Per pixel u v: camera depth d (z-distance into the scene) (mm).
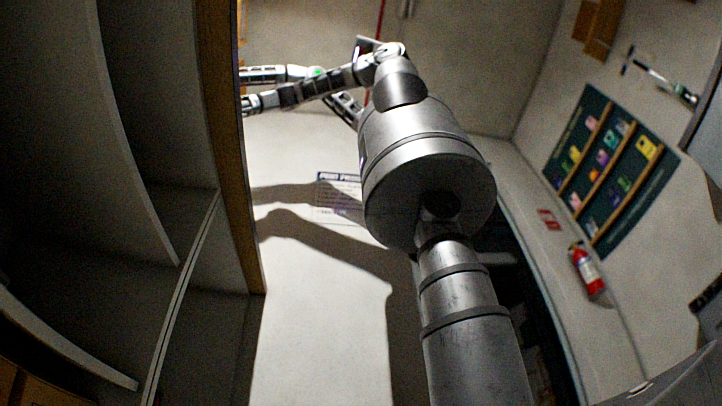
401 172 597
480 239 3347
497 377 310
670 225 828
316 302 1080
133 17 384
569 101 1671
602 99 1335
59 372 259
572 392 1796
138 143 571
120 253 462
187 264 507
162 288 447
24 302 315
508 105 2233
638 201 1061
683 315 628
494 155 2194
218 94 527
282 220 1391
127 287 428
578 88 1565
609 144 1282
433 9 1748
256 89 2156
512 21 1747
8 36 163
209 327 903
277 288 1104
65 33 191
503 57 1951
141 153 591
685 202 741
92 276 421
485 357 337
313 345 941
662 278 826
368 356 931
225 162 640
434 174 601
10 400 99
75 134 280
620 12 1033
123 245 442
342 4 1743
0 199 355
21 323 125
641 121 1042
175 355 791
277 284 1118
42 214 393
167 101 509
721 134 387
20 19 157
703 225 612
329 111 2305
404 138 646
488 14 1735
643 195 1027
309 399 786
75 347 194
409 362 922
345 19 1815
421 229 615
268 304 1043
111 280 429
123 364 321
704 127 470
